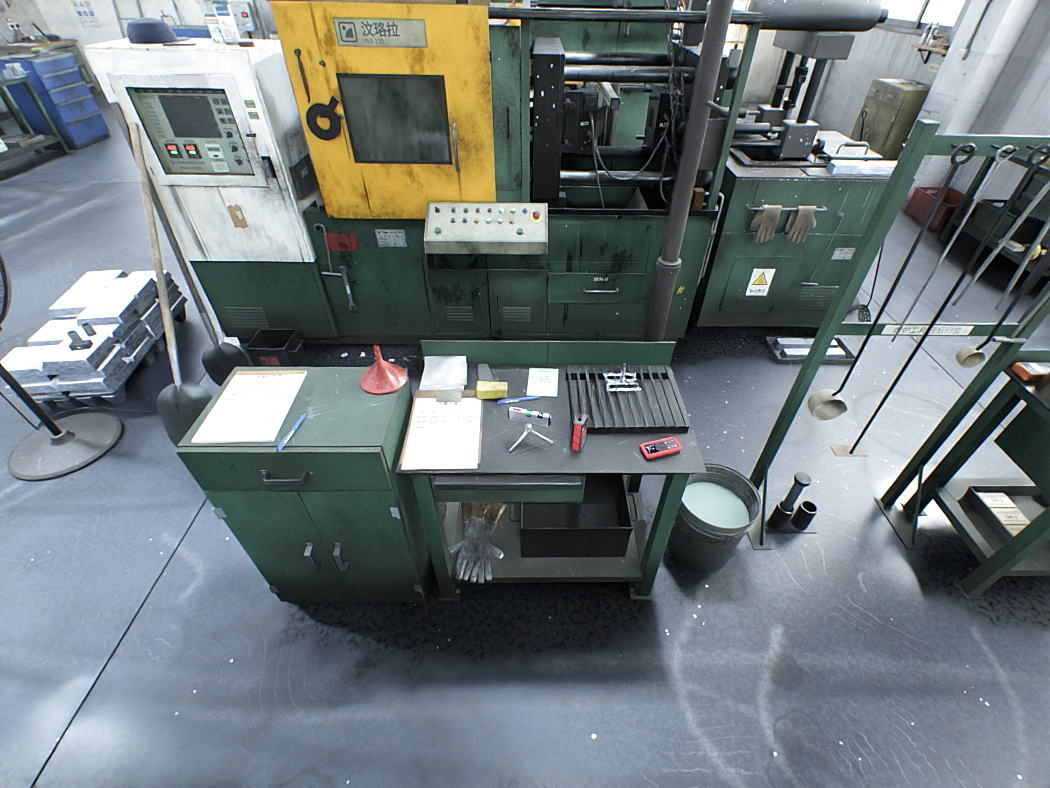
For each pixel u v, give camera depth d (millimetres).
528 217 2430
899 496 2241
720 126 2393
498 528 1983
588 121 2710
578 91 2625
